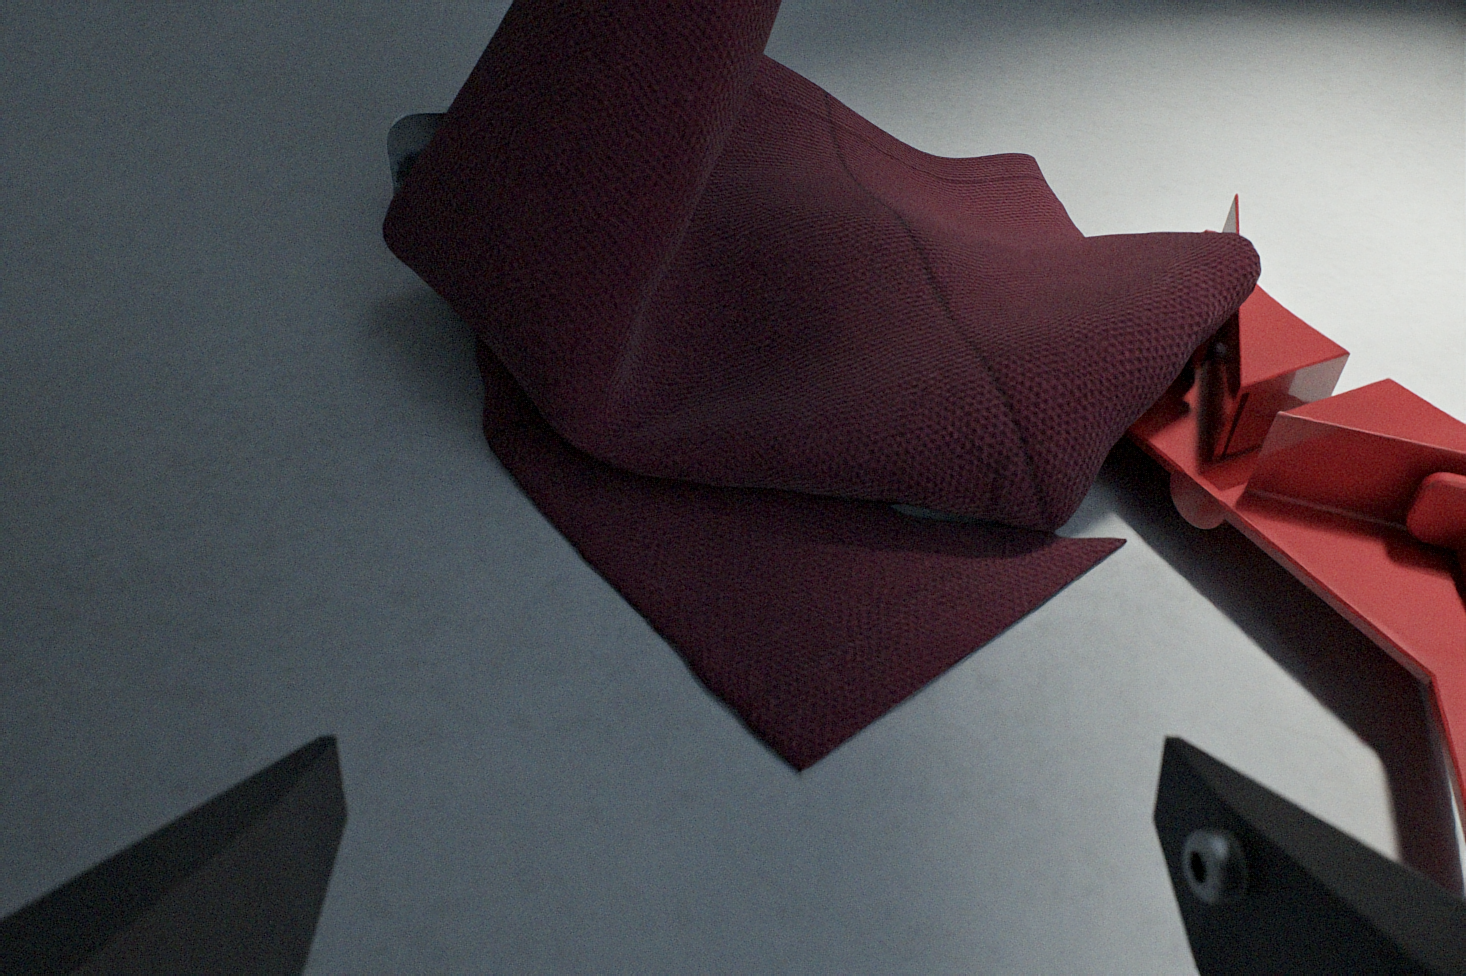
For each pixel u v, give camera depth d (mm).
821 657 236
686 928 196
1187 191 395
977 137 418
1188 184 398
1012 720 230
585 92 254
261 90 423
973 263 298
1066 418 252
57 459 274
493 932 194
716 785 216
